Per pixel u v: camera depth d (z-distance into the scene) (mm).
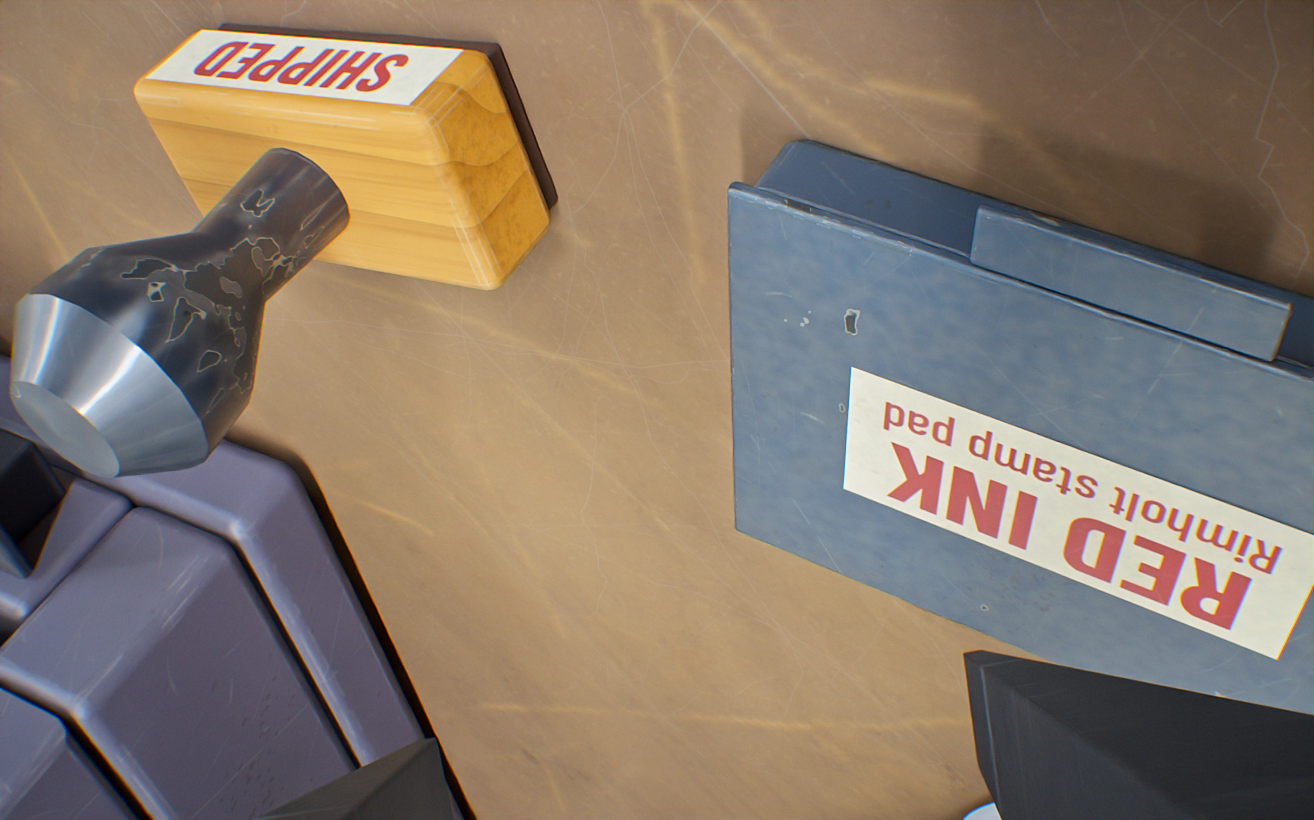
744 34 220
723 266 258
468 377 325
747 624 339
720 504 310
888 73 212
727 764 396
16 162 358
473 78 240
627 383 297
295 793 423
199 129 263
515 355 309
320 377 358
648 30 229
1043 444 221
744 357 242
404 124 234
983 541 244
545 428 324
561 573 367
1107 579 236
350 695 433
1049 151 207
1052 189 212
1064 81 198
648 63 233
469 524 373
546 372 308
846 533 262
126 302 222
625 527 336
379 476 379
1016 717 112
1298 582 215
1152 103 194
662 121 241
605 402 305
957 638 302
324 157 250
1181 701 100
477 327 309
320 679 420
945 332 215
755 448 258
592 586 364
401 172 242
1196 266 206
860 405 236
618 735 418
